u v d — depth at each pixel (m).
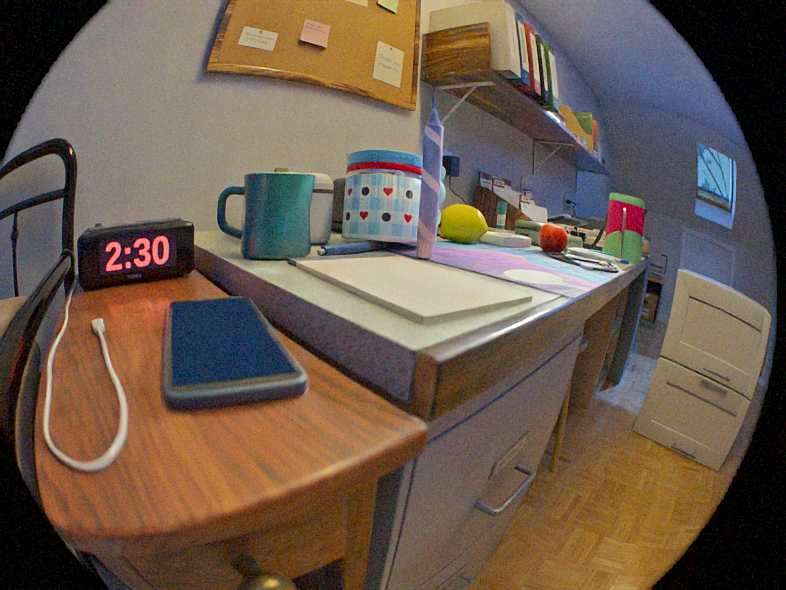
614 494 0.848
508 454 0.355
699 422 0.857
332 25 0.677
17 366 0.097
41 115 0.260
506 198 1.185
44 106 0.254
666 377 1.075
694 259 2.588
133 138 0.489
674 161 2.167
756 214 1.238
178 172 0.584
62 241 0.393
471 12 0.764
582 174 2.118
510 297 0.274
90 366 0.147
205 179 0.630
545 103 0.955
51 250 0.411
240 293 0.341
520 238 0.719
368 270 0.331
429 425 0.219
